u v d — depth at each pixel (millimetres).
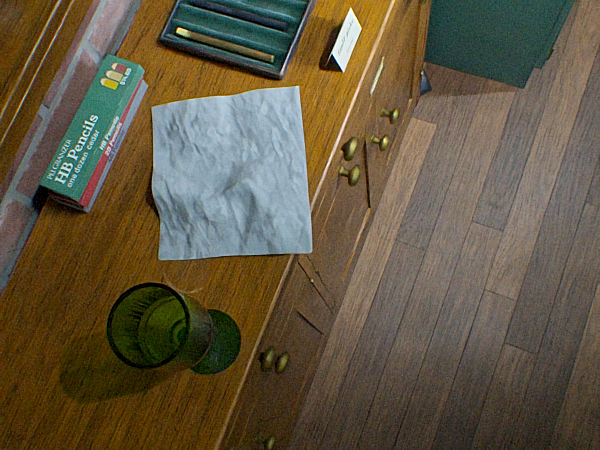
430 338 1575
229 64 813
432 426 1524
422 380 1553
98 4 811
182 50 827
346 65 795
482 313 1573
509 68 1631
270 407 1125
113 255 774
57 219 796
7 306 776
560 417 1492
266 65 796
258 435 1052
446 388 1541
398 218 1660
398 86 1306
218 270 752
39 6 441
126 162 802
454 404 1530
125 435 719
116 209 788
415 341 1578
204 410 714
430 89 1705
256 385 901
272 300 735
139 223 780
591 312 1540
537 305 1561
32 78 427
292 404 1399
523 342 1544
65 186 748
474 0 1422
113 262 772
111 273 769
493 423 1508
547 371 1520
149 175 794
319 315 1282
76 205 778
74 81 818
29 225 831
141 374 733
